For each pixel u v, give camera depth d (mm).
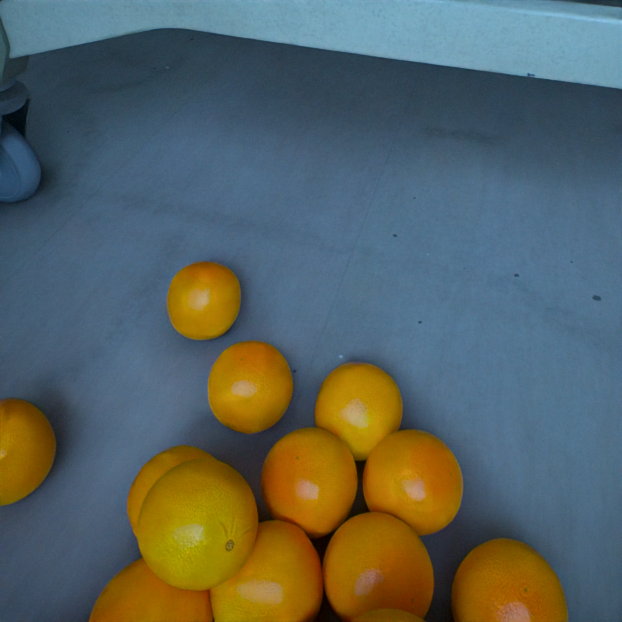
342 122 1021
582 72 511
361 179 891
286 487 457
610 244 788
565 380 621
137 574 407
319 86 1122
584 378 623
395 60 1218
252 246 770
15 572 472
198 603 406
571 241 791
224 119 1019
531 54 514
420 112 1053
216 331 620
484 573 409
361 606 404
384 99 1088
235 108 1050
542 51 511
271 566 412
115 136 969
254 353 542
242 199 847
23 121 772
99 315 676
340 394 519
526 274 741
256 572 410
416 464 466
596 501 524
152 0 585
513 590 397
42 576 470
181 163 913
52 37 641
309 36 560
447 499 463
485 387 612
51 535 493
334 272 735
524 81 1153
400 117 1038
